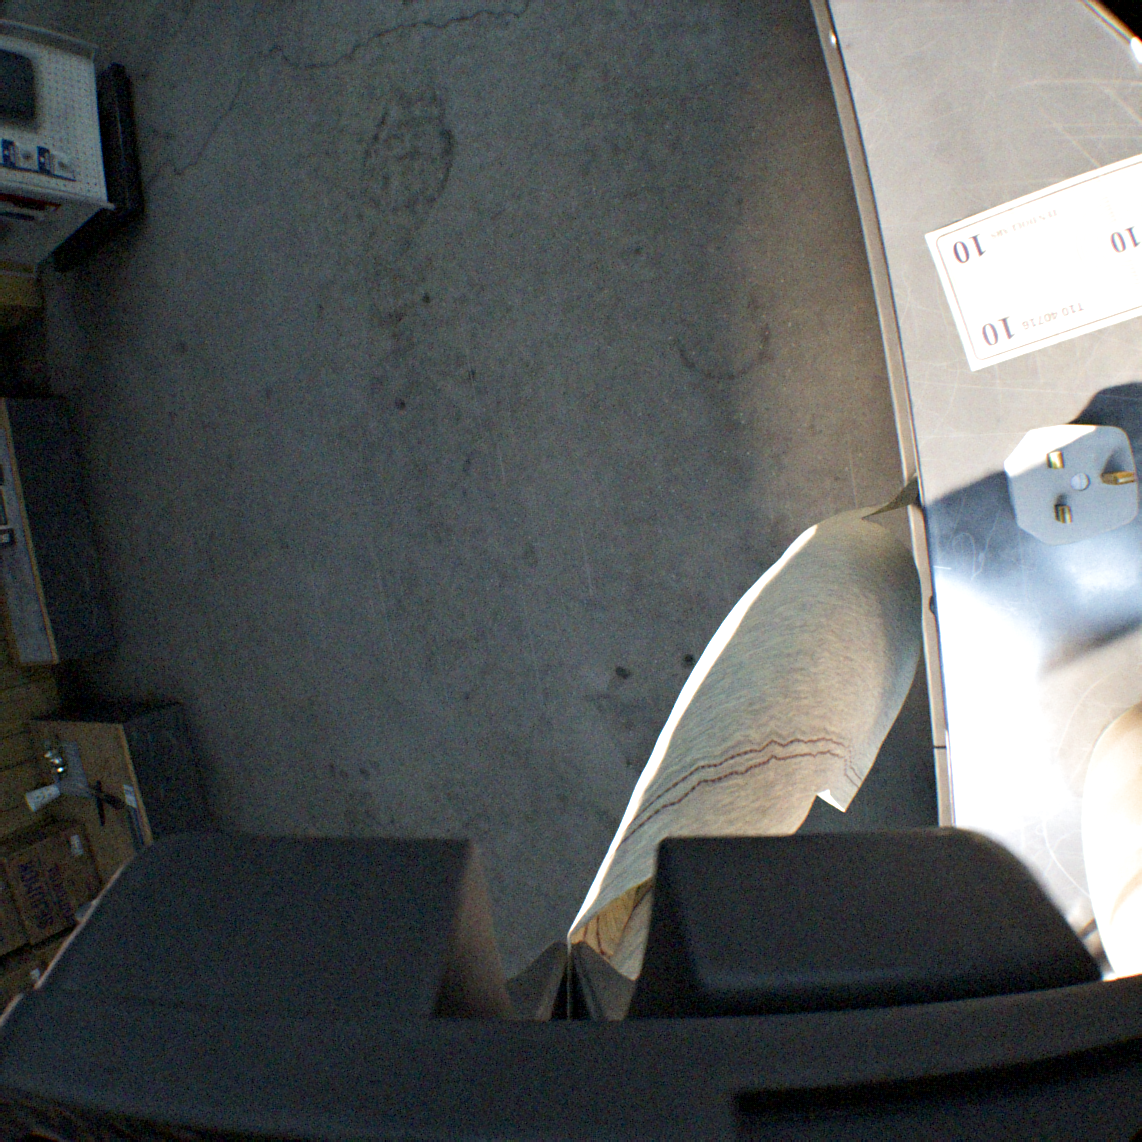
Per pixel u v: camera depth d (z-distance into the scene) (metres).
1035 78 0.261
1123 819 0.212
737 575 1.371
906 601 0.401
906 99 0.289
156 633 2.426
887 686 0.360
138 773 2.252
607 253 1.384
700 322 1.319
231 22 1.778
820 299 1.207
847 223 1.161
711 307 1.304
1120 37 0.235
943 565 0.320
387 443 1.749
